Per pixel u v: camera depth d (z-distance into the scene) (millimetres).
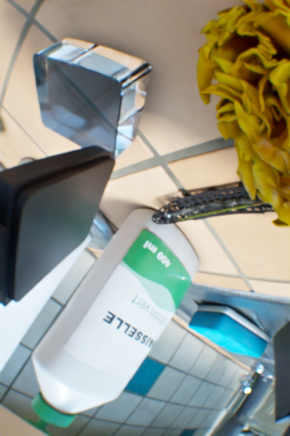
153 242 156
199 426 588
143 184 153
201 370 567
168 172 132
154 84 88
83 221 68
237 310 255
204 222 151
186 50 67
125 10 61
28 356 310
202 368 569
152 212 165
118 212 207
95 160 58
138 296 146
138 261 149
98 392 126
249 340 250
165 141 112
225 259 170
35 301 210
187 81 79
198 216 129
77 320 133
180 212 139
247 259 153
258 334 259
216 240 160
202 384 574
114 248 157
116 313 137
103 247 273
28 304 202
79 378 118
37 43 91
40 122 157
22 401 283
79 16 69
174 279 167
